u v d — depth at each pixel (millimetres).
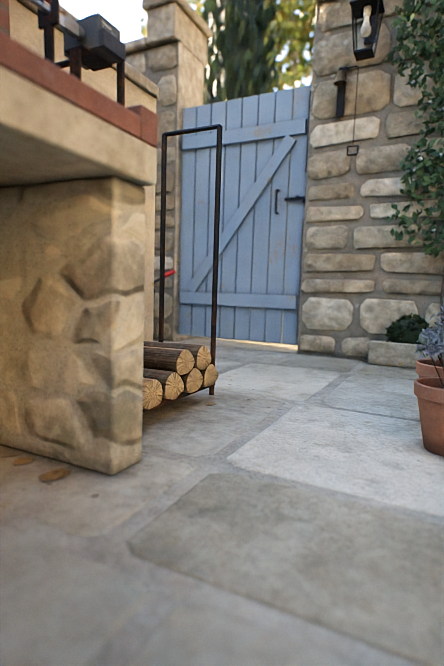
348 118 2691
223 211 3190
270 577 636
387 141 2603
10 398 1079
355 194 2706
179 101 3233
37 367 1027
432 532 774
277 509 832
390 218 2546
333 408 1586
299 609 576
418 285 2575
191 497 868
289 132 2889
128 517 794
